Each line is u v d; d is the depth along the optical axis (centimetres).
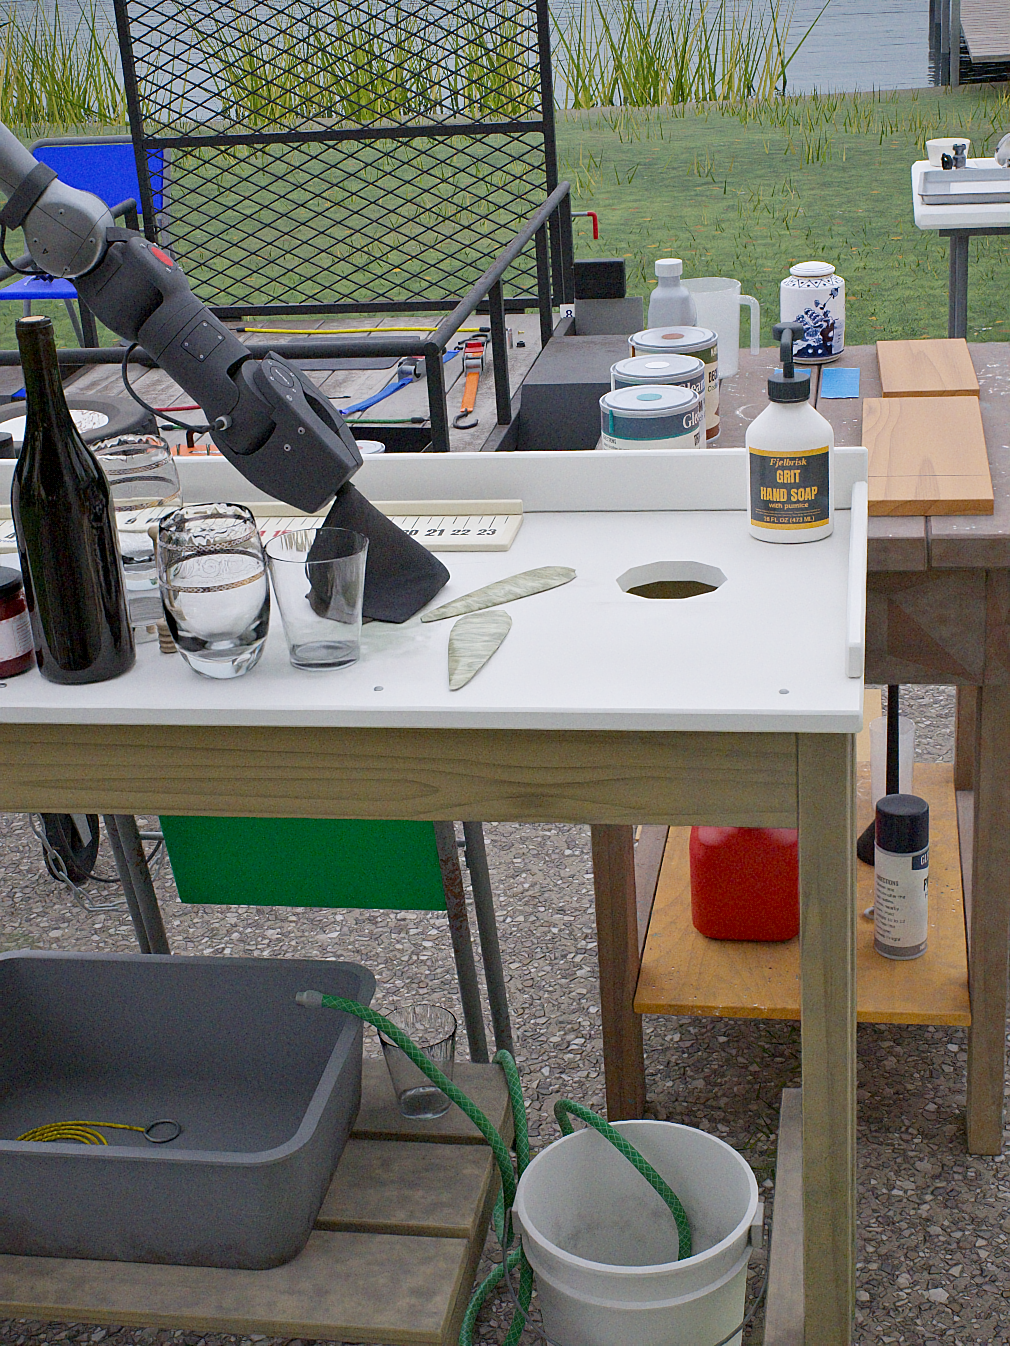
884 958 248.1
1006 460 228.3
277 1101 217.8
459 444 386.4
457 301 488.9
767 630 165.0
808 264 269.8
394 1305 187.0
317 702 157.6
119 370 460.5
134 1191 189.9
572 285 475.0
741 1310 204.3
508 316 484.3
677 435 213.6
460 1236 197.2
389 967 292.5
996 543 206.1
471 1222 197.4
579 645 164.8
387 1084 219.8
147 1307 189.0
